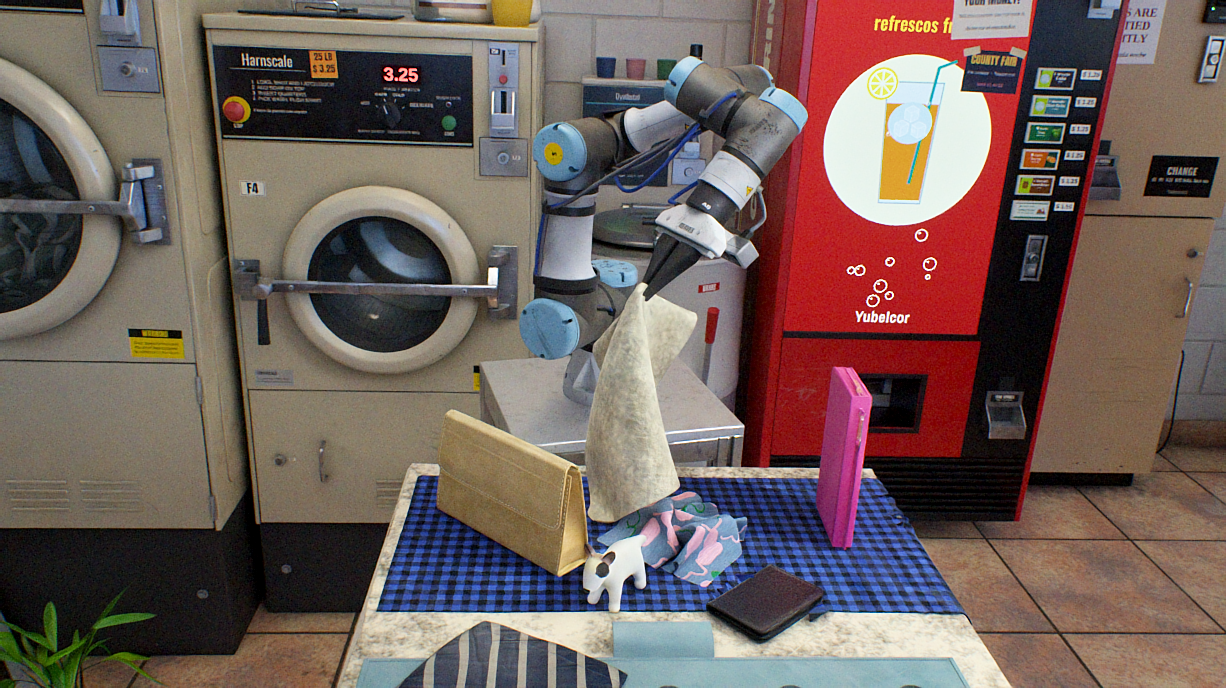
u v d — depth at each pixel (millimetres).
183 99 1860
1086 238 2860
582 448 1347
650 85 2831
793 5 2403
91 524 2092
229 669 2196
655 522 1127
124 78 1777
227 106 1936
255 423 2204
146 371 1979
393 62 1946
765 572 1064
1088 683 2271
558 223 1282
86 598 2168
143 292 1921
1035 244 2504
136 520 2094
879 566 1110
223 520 2130
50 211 1787
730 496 1252
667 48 2970
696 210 1112
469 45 1946
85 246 1831
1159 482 3258
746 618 981
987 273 2538
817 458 2701
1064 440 3091
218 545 2140
